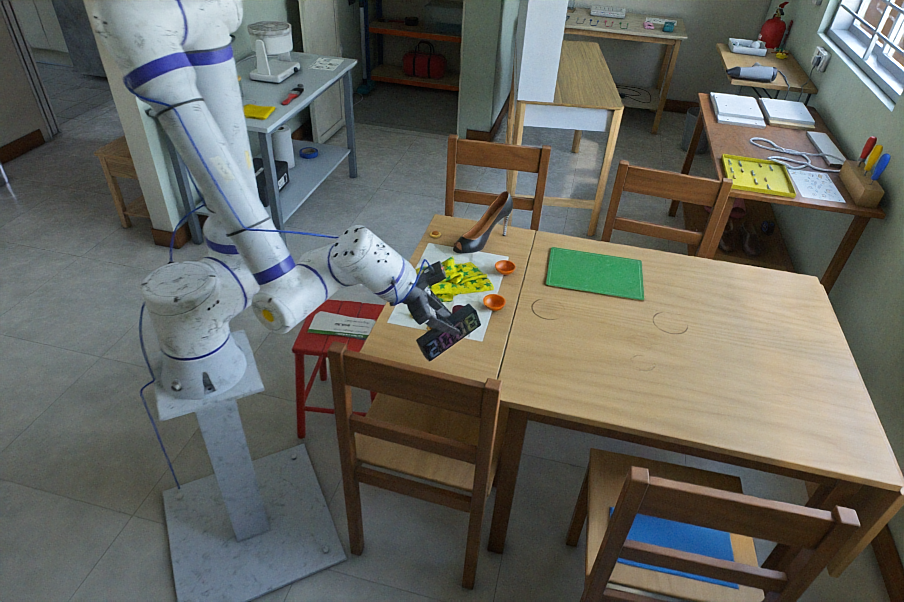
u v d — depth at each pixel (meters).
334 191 3.742
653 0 4.676
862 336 2.305
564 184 3.956
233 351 1.460
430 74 5.174
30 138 3.989
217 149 1.096
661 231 2.298
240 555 1.845
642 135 4.678
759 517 1.100
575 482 2.125
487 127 4.326
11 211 3.390
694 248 3.021
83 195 3.567
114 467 2.091
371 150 4.242
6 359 2.478
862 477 1.287
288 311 1.170
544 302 1.722
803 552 1.160
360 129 4.529
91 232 3.256
